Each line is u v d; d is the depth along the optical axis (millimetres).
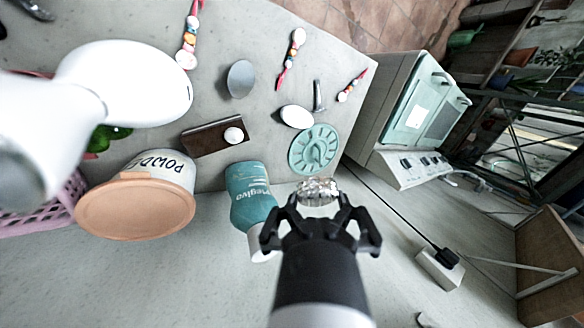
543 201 880
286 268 104
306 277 90
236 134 265
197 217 313
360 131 611
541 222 474
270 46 267
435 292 289
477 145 1598
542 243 387
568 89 1656
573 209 738
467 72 1646
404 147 699
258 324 194
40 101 58
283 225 355
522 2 1126
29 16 138
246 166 346
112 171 247
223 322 187
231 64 253
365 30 1088
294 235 151
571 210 744
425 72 441
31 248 192
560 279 259
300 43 279
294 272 96
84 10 153
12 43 141
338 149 524
